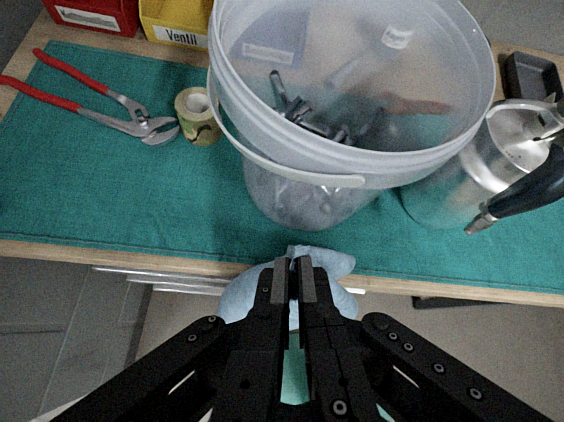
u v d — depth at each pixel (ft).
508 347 4.127
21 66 1.204
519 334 4.229
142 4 1.253
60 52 1.257
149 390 0.231
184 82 1.309
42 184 1.035
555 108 0.749
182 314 3.580
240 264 1.051
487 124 0.826
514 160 0.791
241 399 0.207
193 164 1.164
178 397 0.292
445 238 1.233
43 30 1.291
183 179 1.133
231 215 1.111
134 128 1.135
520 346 4.162
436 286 1.148
